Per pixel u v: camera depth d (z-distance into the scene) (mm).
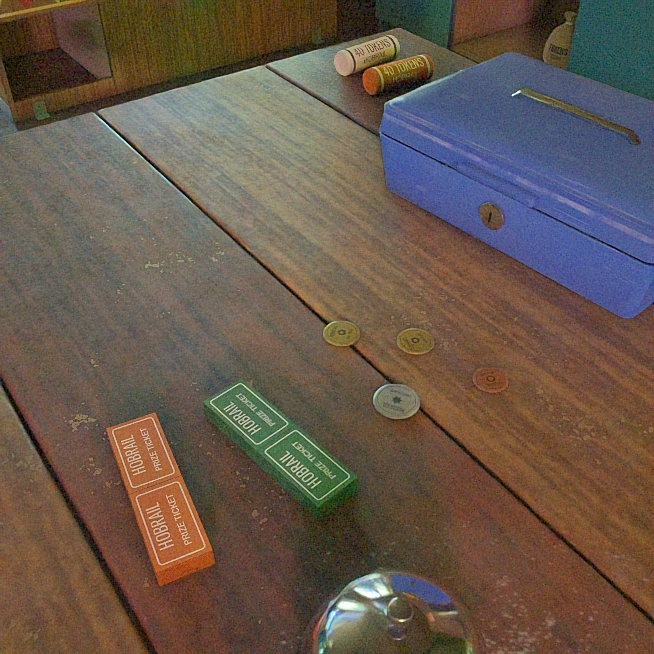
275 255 583
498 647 352
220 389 476
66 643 353
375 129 740
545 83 622
